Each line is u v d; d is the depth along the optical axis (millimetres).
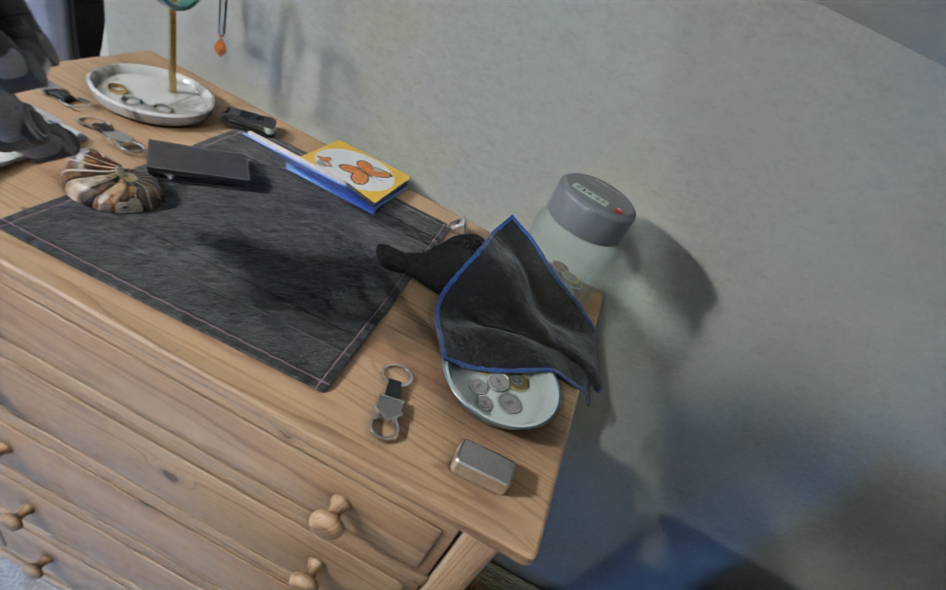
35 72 320
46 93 601
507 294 549
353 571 553
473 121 700
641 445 909
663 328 774
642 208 690
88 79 623
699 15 560
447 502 413
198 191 572
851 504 834
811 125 580
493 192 746
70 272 439
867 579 907
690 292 731
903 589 893
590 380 601
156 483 595
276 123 718
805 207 626
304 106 769
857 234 624
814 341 711
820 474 822
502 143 704
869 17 511
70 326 474
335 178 540
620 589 1151
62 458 644
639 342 800
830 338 701
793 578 963
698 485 916
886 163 577
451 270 560
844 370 719
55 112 586
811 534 893
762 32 551
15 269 422
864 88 548
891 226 608
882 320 667
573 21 601
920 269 622
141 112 616
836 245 638
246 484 530
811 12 529
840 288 663
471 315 566
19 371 555
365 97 731
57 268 437
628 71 610
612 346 820
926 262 616
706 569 1026
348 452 412
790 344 724
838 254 642
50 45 354
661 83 606
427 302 585
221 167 592
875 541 857
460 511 411
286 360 450
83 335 476
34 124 351
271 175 647
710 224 673
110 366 489
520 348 548
